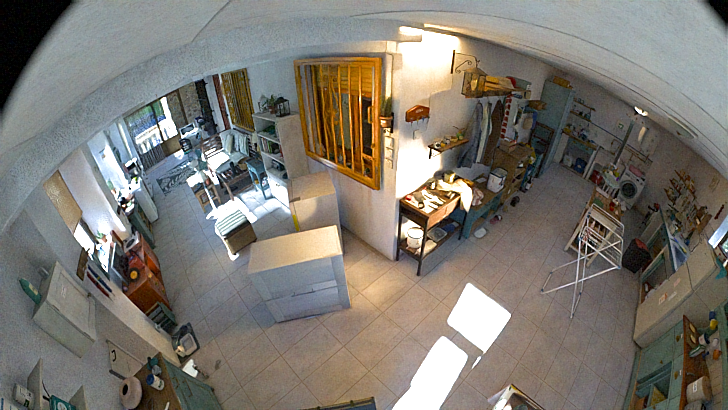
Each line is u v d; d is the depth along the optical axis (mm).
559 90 3003
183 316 2371
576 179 4744
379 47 1246
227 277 2729
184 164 4962
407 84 1469
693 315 1423
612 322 2461
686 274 1549
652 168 3513
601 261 3106
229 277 2731
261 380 2048
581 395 1960
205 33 369
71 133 254
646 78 335
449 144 2136
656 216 3023
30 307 389
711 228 1606
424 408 1978
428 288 2713
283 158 2756
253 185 3958
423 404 1999
